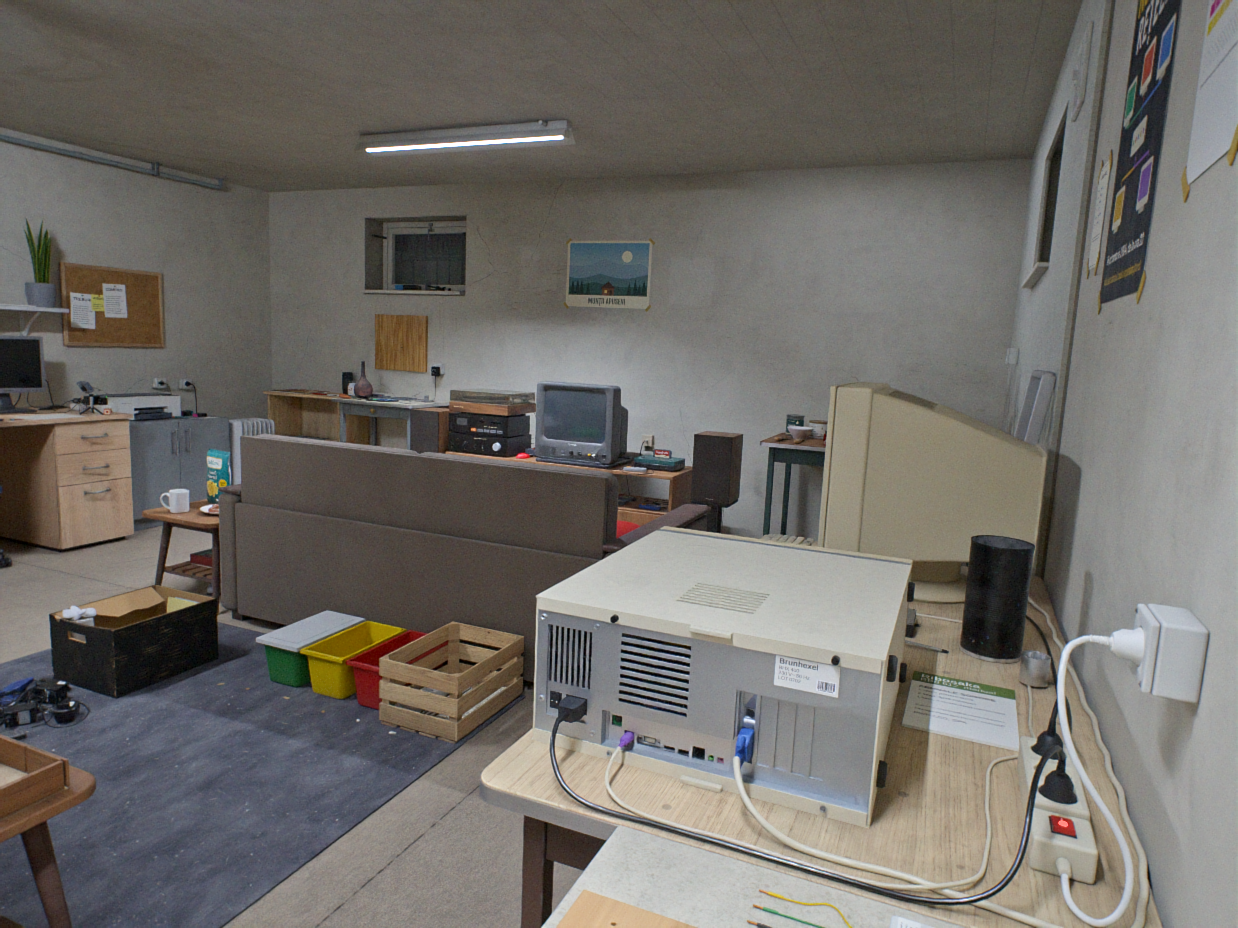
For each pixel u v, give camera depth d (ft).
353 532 10.139
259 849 6.337
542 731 3.356
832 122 11.983
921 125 11.933
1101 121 5.946
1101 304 5.047
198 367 18.872
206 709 8.621
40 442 14.046
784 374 15.631
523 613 9.268
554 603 3.260
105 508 14.801
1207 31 3.118
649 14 8.391
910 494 5.356
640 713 3.172
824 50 9.167
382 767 7.620
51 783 4.424
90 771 7.331
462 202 18.040
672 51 9.407
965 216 14.062
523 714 8.876
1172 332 3.200
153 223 17.500
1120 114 5.091
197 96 12.105
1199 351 2.798
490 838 6.640
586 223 16.910
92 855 6.177
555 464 15.334
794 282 15.353
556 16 8.549
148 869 6.046
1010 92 10.306
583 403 15.029
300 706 8.787
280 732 8.198
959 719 3.720
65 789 4.506
